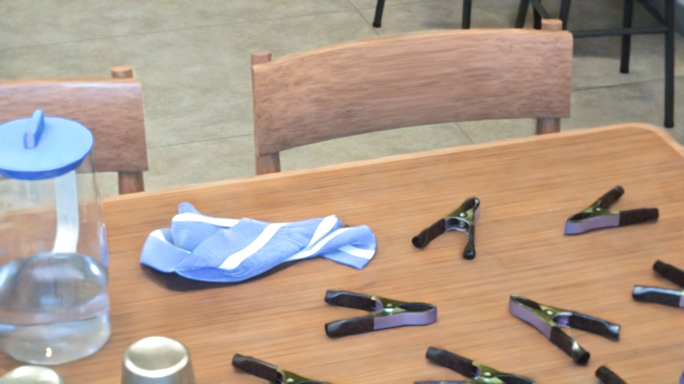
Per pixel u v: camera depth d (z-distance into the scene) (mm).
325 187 1539
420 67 1738
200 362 1269
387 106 1743
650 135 1656
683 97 3405
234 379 1249
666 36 3176
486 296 1366
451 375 1259
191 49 3585
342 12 3803
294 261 1412
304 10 3810
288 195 1522
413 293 1368
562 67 1767
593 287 1383
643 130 1666
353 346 1293
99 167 1648
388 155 3131
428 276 1394
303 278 1387
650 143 1639
